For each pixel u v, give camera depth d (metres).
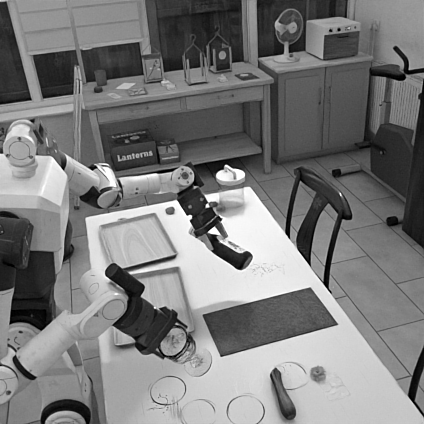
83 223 3.690
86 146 4.278
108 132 4.272
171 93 3.623
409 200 3.198
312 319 1.641
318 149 4.348
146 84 3.861
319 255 3.163
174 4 5.349
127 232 2.180
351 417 1.322
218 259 1.968
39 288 1.199
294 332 1.596
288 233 2.461
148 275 1.897
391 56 4.105
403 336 2.527
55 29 3.892
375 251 3.162
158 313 1.156
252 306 1.714
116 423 1.352
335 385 1.412
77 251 3.377
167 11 5.330
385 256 3.111
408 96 3.824
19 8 3.752
